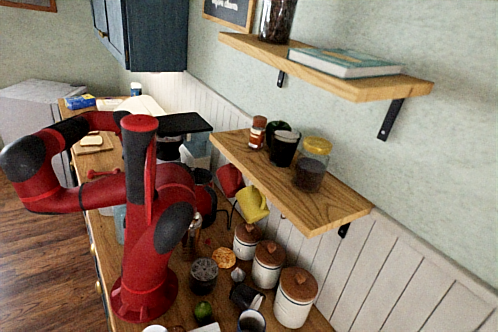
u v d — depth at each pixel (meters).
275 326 0.935
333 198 0.757
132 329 0.870
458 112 0.580
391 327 0.776
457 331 0.645
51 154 0.939
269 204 1.148
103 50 2.993
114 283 0.972
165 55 1.535
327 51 0.641
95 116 1.218
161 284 0.910
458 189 0.601
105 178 0.949
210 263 1.041
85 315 1.790
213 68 1.376
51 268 2.024
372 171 0.752
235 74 1.223
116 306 0.910
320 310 0.996
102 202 0.931
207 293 0.985
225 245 1.189
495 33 0.523
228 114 1.306
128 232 0.796
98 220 1.212
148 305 0.906
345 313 0.902
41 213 0.915
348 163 0.810
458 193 0.602
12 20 2.563
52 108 2.254
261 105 1.104
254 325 0.892
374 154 0.740
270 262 0.980
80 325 1.741
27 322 1.730
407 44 0.637
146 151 0.697
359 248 0.815
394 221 0.711
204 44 1.413
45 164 0.898
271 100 1.049
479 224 0.584
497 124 0.537
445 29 0.579
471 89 0.559
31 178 0.871
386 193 0.730
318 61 0.562
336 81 0.517
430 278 0.668
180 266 1.074
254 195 0.880
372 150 0.743
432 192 0.642
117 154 1.658
